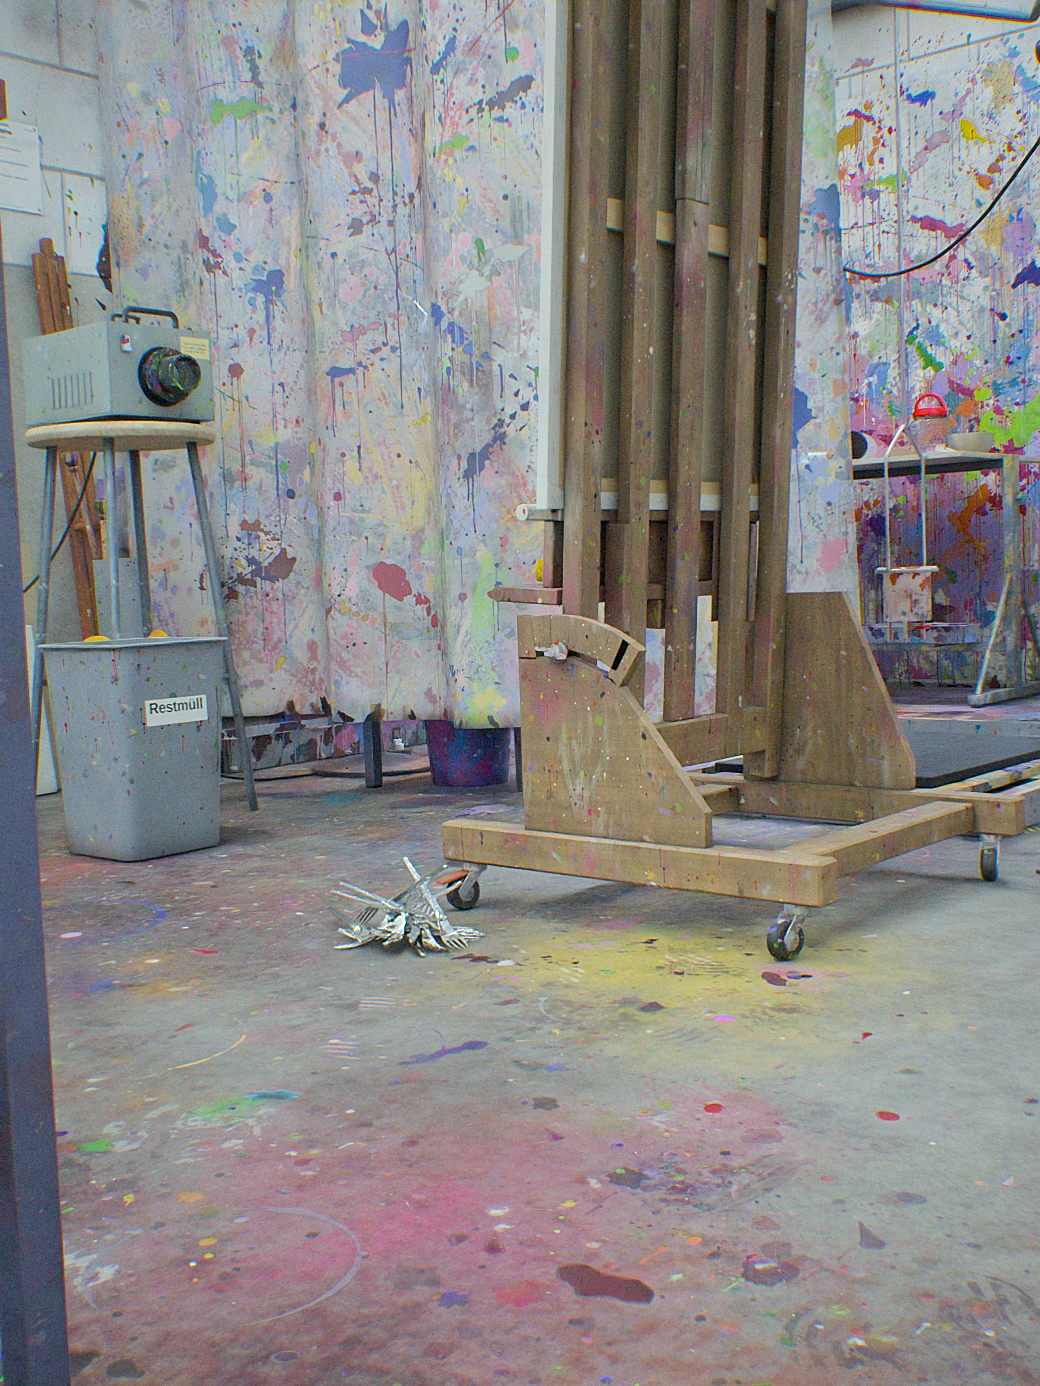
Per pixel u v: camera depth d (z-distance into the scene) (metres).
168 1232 1.137
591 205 2.001
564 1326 0.973
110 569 2.987
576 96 1.993
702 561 2.358
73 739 2.719
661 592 2.256
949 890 2.202
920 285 5.552
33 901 0.815
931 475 5.583
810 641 2.443
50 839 2.947
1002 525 5.423
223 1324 0.993
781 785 2.481
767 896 1.861
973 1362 0.911
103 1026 1.677
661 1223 1.121
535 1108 1.371
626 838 2.010
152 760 2.672
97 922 2.200
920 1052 1.486
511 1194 1.183
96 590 3.513
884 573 3.240
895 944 1.905
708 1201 1.156
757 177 2.292
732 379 2.310
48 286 3.716
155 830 2.687
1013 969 1.771
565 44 1.983
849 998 1.678
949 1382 0.890
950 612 5.577
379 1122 1.350
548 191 1.994
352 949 1.984
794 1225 1.109
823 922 2.036
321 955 1.958
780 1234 1.095
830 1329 0.957
